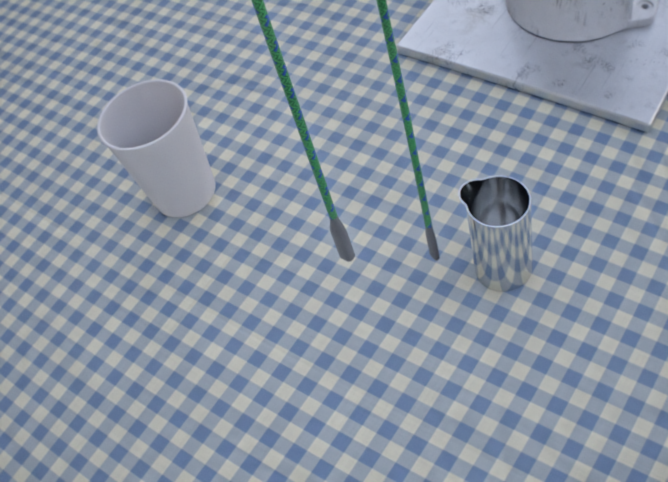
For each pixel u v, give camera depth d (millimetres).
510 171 766
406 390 659
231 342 720
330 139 836
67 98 967
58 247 828
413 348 680
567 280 686
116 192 856
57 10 1087
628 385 620
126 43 1005
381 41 907
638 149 750
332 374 681
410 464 622
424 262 727
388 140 819
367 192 786
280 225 785
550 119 793
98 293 782
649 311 653
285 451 649
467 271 712
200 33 984
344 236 565
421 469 618
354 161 812
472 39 862
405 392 658
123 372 724
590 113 784
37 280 808
